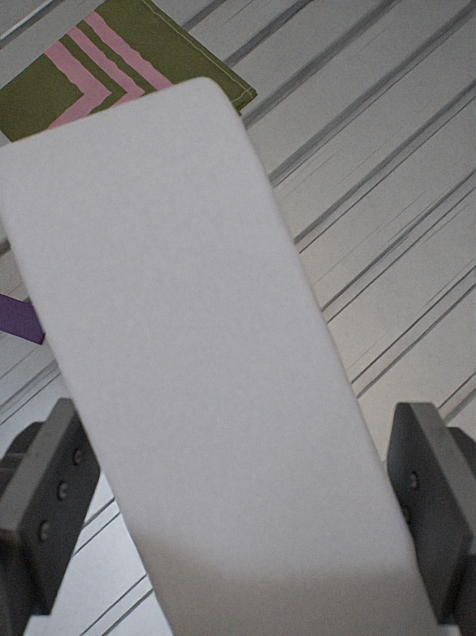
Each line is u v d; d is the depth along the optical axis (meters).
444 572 0.082
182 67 0.383
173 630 0.091
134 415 0.090
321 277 0.343
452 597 0.082
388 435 0.317
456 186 0.352
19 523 0.078
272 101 0.387
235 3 0.398
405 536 0.096
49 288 0.089
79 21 0.405
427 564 0.090
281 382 0.093
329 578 0.094
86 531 0.328
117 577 0.309
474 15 0.381
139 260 0.090
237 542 0.092
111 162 0.093
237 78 0.380
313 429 0.094
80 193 0.091
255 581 0.092
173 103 0.099
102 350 0.090
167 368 0.091
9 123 0.381
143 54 0.388
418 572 0.096
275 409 0.093
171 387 0.091
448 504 0.081
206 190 0.092
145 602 0.305
